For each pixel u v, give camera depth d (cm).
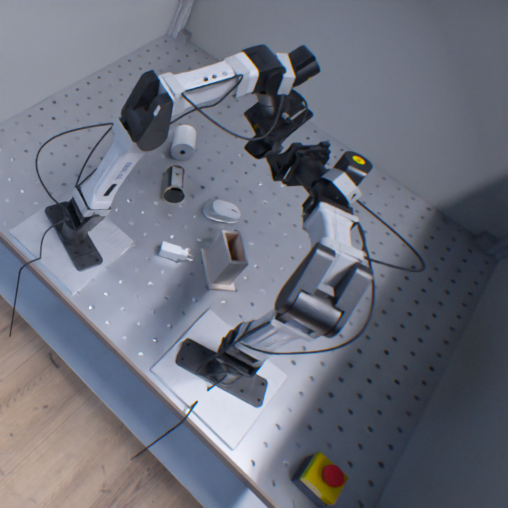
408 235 145.3
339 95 156.2
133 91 96.1
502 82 124.9
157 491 160.8
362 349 120.4
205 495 140.1
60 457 162.7
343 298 75.0
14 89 140.6
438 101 137.4
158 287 122.4
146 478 162.6
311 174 102.3
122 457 165.3
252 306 123.1
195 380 108.8
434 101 138.1
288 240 136.9
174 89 90.4
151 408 152.2
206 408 105.5
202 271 127.0
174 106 92.2
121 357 115.8
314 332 78.4
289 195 146.8
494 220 142.5
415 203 152.6
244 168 150.7
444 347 124.0
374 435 108.4
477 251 144.7
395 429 109.8
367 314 126.5
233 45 173.4
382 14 136.3
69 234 120.8
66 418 170.1
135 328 115.3
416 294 132.4
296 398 110.9
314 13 148.9
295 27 155.1
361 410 111.3
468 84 130.3
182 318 118.4
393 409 112.5
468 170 140.8
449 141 140.6
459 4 123.0
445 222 149.7
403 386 116.2
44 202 132.6
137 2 156.5
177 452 145.8
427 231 146.4
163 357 110.8
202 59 180.0
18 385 174.2
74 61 153.2
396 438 108.6
